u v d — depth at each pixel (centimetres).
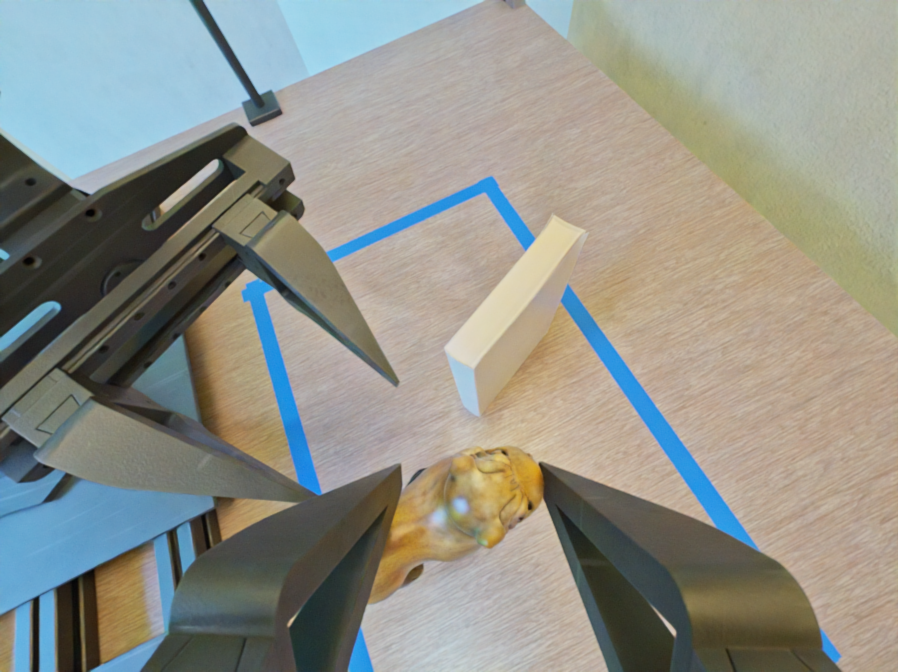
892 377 36.3
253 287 50.0
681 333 40.5
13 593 34.5
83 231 11.7
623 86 80.7
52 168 123.1
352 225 52.0
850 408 35.8
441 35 65.9
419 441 39.7
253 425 42.7
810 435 35.3
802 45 49.7
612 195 48.5
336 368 44.1
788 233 61.8
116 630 36.4
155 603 36.9
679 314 41.4
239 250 14.5
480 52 62.8
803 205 57.9
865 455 34.2
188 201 14.5
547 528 35.1
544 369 40.9
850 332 38.4
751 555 6.3
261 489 12.2
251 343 46.8
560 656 31.4
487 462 11.7
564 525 11.0
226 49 54.2
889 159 46.6
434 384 41.8
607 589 9.3
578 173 50.6
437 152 55.3
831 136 51.0
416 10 99.2
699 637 5.5
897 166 46.2
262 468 13.4
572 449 37.5
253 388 44.4
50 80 105.2
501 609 33.2
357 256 49.9
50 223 11.0
